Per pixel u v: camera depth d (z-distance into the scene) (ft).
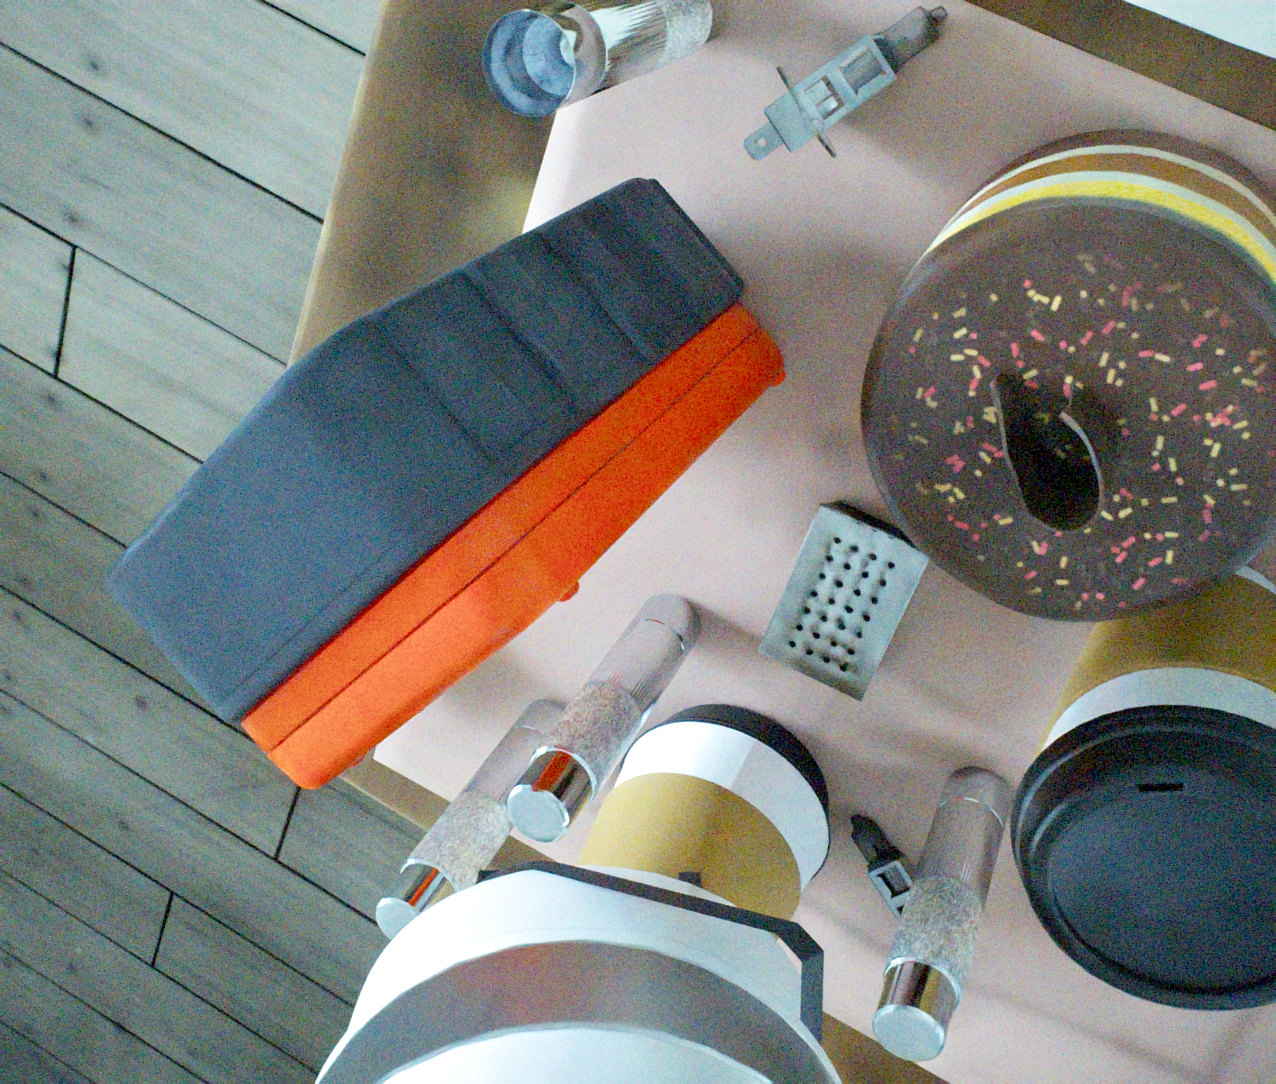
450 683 0.825
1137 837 0.892
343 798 4.759
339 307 1.383
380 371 0.775
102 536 4.643
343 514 0.786
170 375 4.232
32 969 5.929
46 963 5.865
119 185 3.994
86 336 4.290
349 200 1.326
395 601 0.806
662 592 1.375
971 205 1.001
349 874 4.916
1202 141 1.030
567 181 1.229
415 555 0.779
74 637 4.912
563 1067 0.519
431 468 0.772
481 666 1.511
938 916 1.163
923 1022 1.083
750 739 1.341
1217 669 0.942
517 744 1.430
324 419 0.768
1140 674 0.957
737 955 0.719
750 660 1.372
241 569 0.836
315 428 0.771
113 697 4.974
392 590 0.804
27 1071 6.293
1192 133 1.030
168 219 3.981
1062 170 0.936
